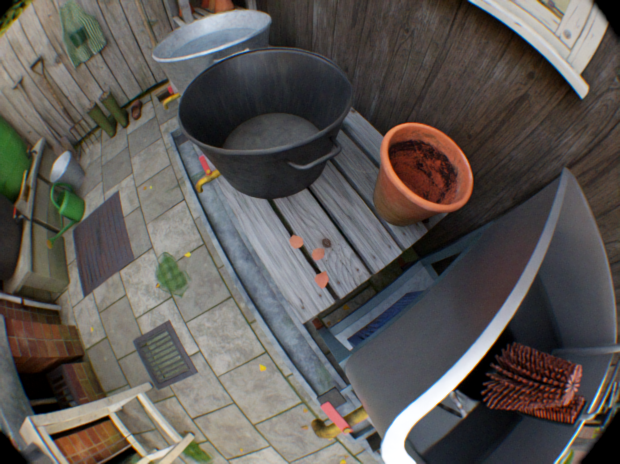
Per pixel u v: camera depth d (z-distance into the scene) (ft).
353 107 2.942
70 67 2.563
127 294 3.211
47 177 3.292
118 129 4.616
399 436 0.379
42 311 2.357
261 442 2.441
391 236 2.249
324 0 1.884
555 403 0.334
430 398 0.416
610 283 0.453
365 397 0.704
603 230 0.606
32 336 1.503
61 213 3.097
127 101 4.799
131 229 3.637
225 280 3.387
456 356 0.509
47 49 1.539
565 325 0.937
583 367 0.512
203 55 1.855
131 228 3.644
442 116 1.797
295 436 2.509
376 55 1.985
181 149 4.117
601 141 0.442
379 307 2.674
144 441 2.150
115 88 4.172
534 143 1.058
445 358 0.546
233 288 3.347
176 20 3.237
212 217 3.613
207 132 2.087
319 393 2.703
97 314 3.013
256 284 3.261
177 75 2.116
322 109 2.268
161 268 3.404
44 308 2.463
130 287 3.260
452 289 1.066
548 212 0.679
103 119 3.925
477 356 0.448
